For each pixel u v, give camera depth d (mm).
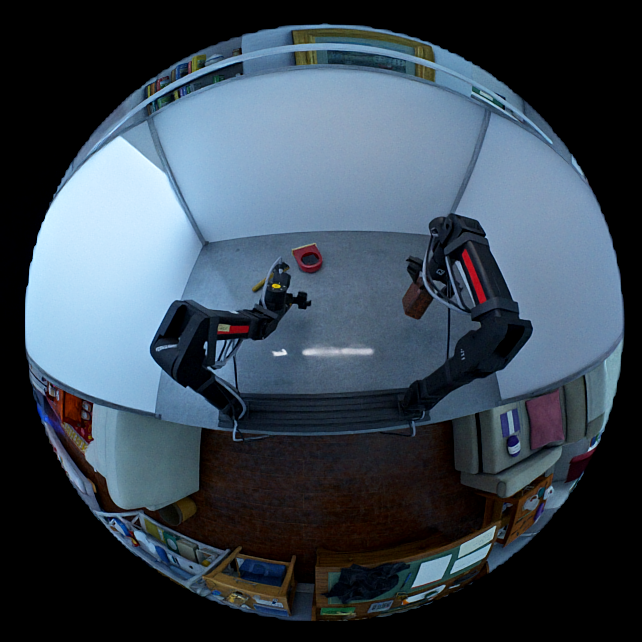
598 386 342
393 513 1014
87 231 290
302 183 784
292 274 894
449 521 912
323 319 787
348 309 807
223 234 996
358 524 989
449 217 342
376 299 828
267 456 1236
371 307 810
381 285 861
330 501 1085
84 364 313
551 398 704
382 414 586
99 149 168
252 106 450
